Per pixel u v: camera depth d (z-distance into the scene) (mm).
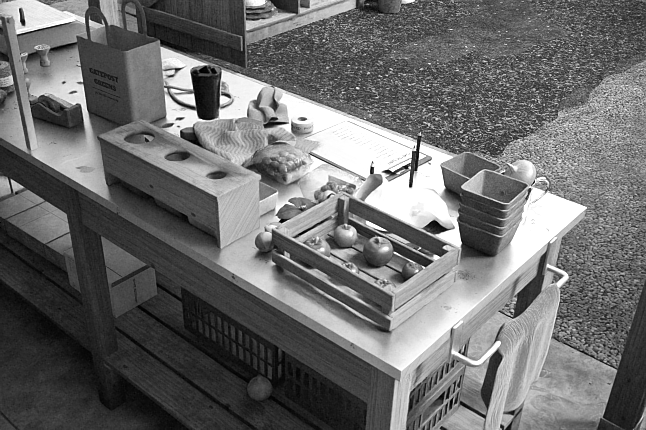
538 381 2590
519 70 5049
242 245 1681
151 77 2137
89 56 2135
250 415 2139
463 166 1952
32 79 2452
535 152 4041
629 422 2264
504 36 5624
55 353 2653
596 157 4008
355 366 1511
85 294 2211
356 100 4570
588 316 2892
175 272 1837
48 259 2724
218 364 2309
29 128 2008
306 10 5681
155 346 2371
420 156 2050
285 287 1556
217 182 1643
